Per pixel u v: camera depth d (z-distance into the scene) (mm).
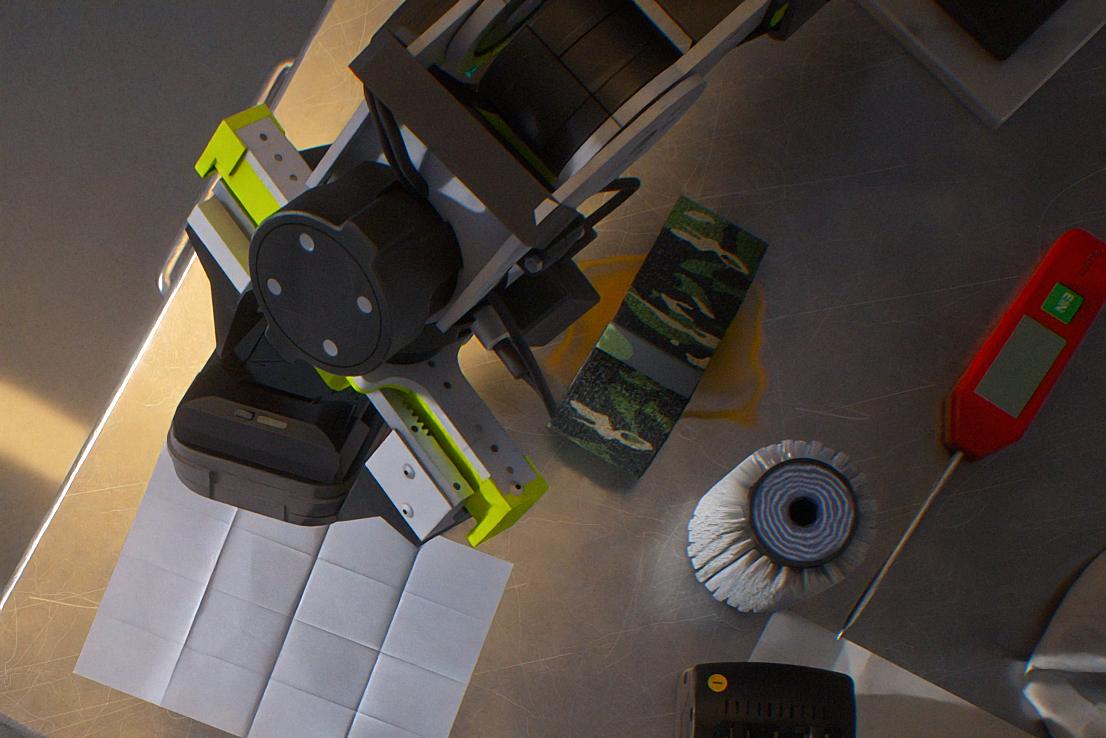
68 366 2158
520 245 833
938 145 1274
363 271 838
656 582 1249
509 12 840
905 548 1250
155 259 2168
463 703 1242
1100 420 1258
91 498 1254
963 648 1245
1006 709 1241
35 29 2192
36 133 2181
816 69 1278
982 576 1249
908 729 1240
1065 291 1243
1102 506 1253
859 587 1248
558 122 827
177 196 2175
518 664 1244
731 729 1187
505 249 835
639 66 819
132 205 2174
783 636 1245
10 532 2142
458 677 1243
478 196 823
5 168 2178
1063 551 1250
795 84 1277
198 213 1005
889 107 1276
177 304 1265
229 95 2185
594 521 1252
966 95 1265
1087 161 1273
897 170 1272
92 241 2170
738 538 1162
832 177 1272
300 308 870
